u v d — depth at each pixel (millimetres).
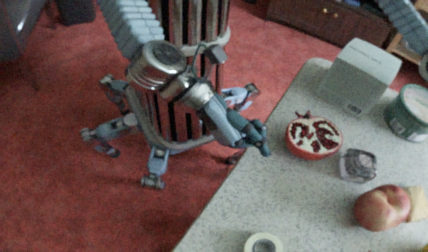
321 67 679
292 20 1888
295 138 484
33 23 1336
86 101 1457
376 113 609
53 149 1276
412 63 1960
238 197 470
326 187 493
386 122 592
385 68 517
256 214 455
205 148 1358
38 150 1263
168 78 398
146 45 381
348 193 489
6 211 1064
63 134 1329
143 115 1078
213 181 1264
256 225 444
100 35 1784
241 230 437
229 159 1277
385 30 1587
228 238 428
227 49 1787
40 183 1169
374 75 500
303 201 474
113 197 1176
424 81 1848
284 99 604
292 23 1908
